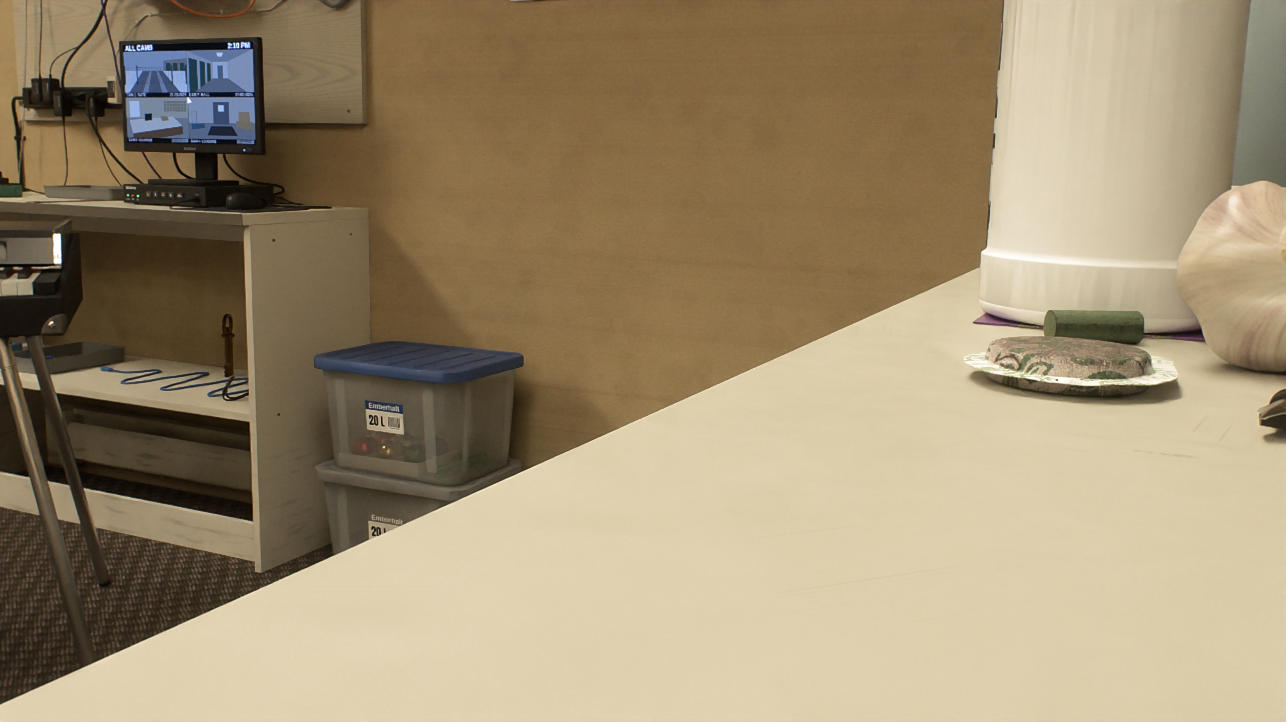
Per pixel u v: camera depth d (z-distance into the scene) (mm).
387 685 131
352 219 2795
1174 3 392
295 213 2616
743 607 156
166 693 128
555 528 187
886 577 168
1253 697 133
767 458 234
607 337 2615
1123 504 207
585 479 216
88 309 3313
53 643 2228
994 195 446
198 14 2789
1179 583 168
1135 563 177
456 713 125
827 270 2377
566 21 2549
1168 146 399
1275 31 684
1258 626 153
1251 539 189
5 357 1949
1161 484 221
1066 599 161
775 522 193
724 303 2483
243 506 3104
